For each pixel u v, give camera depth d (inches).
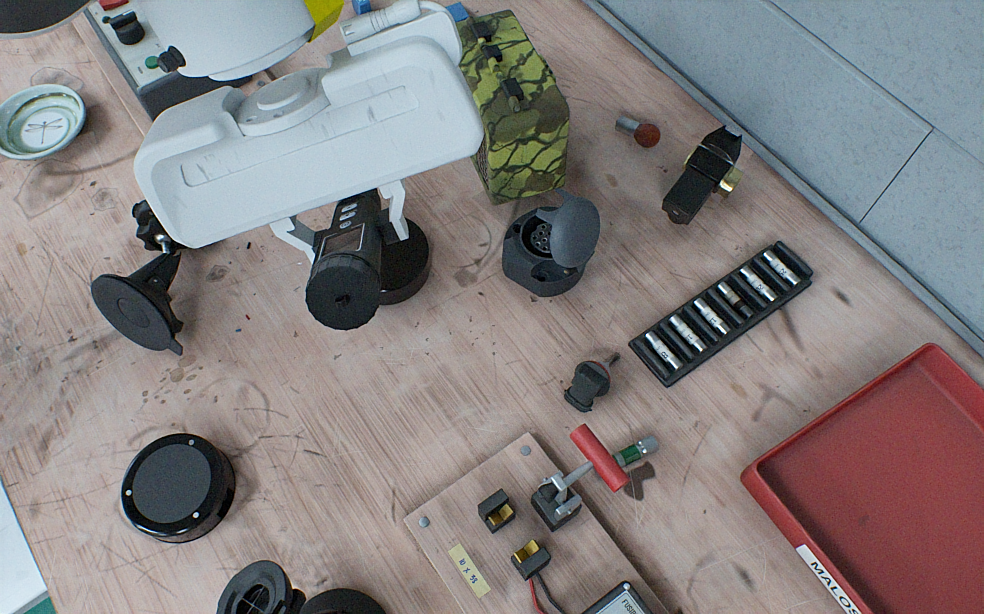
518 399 24.46
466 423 24.15
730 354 24.92
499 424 24.10
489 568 21.65
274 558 22.44
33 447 24.29
